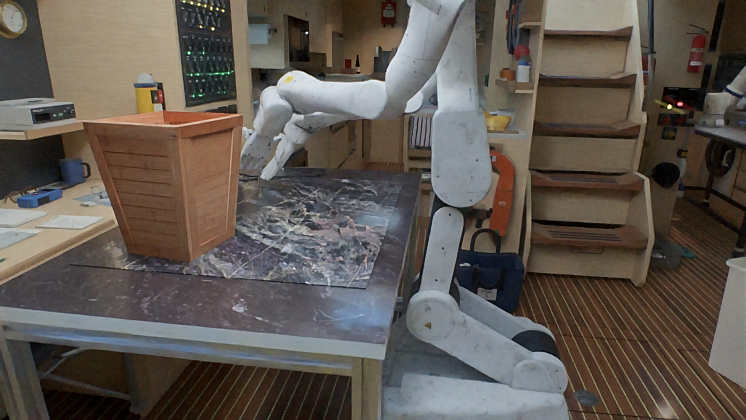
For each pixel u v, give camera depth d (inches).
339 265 41.69
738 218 162.01
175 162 37.65
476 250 107.54
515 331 58.39
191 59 70.08
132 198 40.75
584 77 117.27
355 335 31.30
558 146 116.78
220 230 45.70
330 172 76.65
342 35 219.96
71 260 41.81
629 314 97.71
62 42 68.26
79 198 64.43
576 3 126.48
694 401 72.26
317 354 31.79
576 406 70.99
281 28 138.60
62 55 68.89
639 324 93.95
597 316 96.76
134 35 66.63
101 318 32.83
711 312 98.93
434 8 36.29
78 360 65.04
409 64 38.73
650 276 115.66
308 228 50.69
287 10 141.89
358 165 205.42
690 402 72.03
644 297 105.04
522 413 49.63
